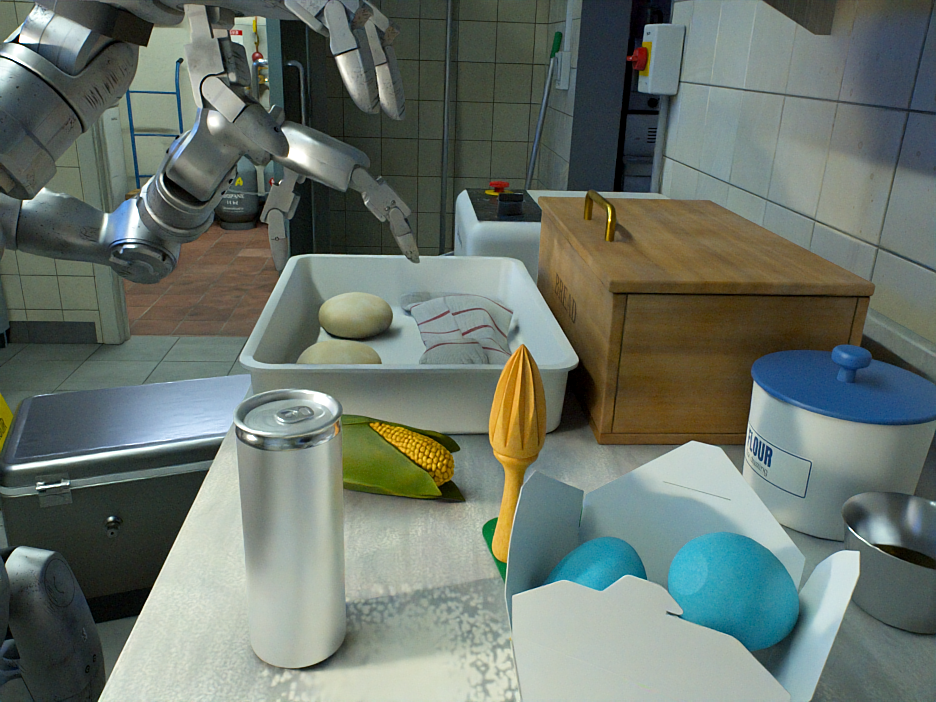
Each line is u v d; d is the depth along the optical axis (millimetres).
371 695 450
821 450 589
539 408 521
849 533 528
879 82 904
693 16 1500
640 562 427
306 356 816
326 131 3160
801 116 1083
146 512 1733
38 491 1637
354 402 730
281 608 446
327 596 455
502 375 527
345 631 486
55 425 1781
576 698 402
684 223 931
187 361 3273
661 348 717
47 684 877
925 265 821
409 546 586
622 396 731
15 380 3032
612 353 715
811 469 598
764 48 1197
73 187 3191
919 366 789
